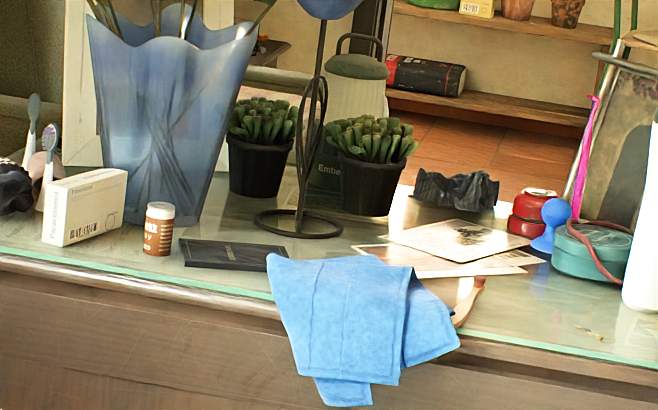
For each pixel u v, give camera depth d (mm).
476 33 6340
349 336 1579
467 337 1593
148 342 1648
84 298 1649
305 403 1634
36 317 1662
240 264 1673
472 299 1657
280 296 1599
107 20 1786
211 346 1637
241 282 1664
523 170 5756
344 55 2008
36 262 1649
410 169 5567
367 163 1895
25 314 1663
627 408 1580
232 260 1683
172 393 1657
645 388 1573
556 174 5759
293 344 1594
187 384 1651
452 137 6116
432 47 6381
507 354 1588
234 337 1631
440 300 1609
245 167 1925
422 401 1613
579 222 1864
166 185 1786
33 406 1686
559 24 6048
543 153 6047
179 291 1630
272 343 1626
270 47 4142
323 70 4274
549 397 1591
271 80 3605
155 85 1812
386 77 2000
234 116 1918
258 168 1923
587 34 5981
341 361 1577
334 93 1995
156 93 1810
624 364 1576
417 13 6041
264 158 1920
